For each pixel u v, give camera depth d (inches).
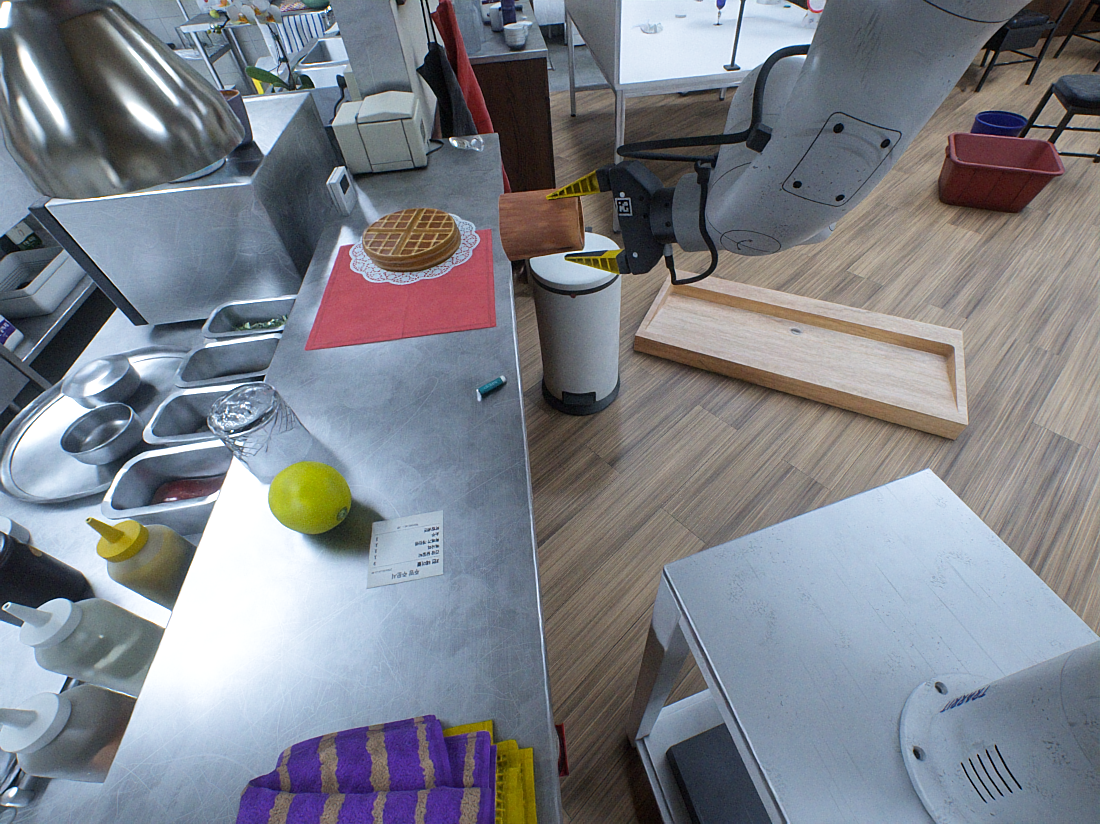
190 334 41.53
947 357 77.47
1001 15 8.68
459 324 31.05
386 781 14.46
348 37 44.70
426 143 48.33
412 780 14.45
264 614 19.69
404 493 23.05
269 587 20.42
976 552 18.43
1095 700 9.58
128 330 42.42
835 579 18.09
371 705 17.34
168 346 39.31
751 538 19.32
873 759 14.56
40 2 12.46
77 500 30.94
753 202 12.57
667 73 89.96
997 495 62.91
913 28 9.04
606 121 154.87
